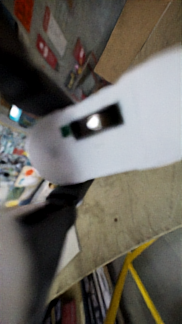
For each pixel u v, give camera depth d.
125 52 0.215
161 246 0.755
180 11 0.199
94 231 0.282
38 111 0.053
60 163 0.059
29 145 0.060
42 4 1.284
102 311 0.767
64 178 0.061
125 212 0.233
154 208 0.194
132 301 0.806
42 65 1.541
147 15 0.197
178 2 0.189
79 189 0.057
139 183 0.229
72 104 0.056
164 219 0.180
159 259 0.747
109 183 0.294
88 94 2.140
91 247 0.274
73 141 0.053
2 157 4.815
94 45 1.691
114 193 0.270
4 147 4.378
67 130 0.052
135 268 0.834
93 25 1.561
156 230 0.183
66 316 0.667
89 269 0.261
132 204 0.226
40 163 0.062
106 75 0.235
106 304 0.763
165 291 0.701
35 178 3.287
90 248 0.276
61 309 0.737
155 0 0.192
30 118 1.707
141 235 0.198
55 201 0.051
